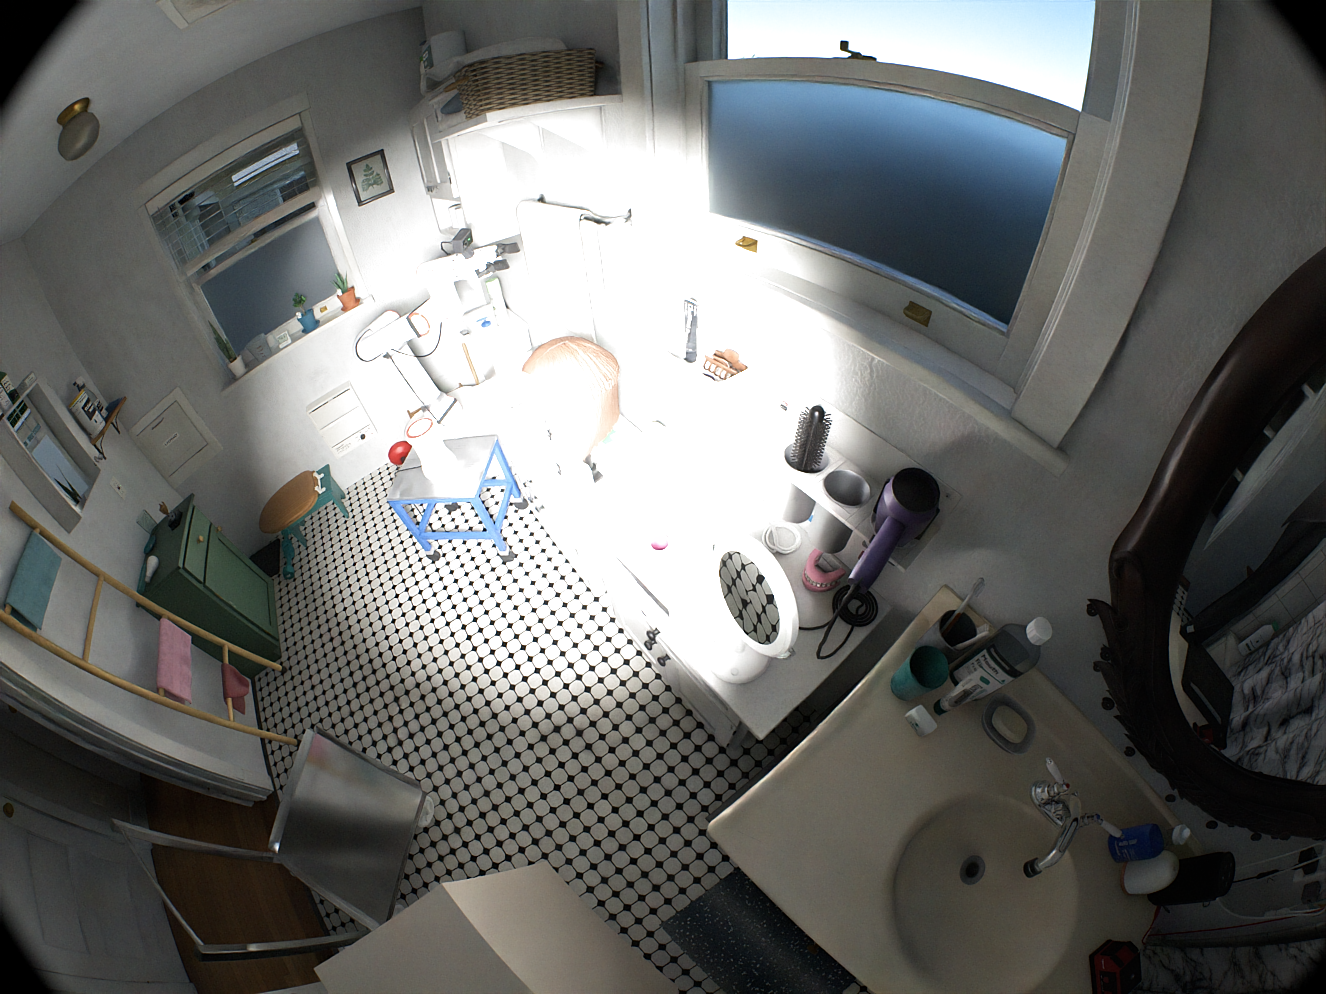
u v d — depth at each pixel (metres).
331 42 0.720
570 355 0.782
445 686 1.521
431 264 1.014
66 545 0.479
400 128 1.247
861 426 0.682
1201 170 0.108
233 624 1.263
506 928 0.598
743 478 1.075
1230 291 0.146
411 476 1.603
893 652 0.704
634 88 0.570
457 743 1.379
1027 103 0.242
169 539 1.035
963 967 0.373
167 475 1.292
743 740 1.185
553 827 1.207
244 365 1.372
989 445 0.504
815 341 0.670
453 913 0.534
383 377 2.034
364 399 2.025
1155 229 0.183
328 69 0.813
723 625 0.817
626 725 1.443
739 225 0.728
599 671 1.573
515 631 1.678
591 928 0.890
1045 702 0.556
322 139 1.041
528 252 1.154
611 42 0.532
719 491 1.049
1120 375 0.304
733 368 0.864
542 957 0.584
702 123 0.622
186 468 1.373
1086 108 0.207
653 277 0.914
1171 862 0.254
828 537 0.754
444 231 1.500
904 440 0.629
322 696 1.445
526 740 1.402
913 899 0.504
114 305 0.688
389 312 1.275
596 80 0.631
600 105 0.667
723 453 1.002
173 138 0.497
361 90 0.992
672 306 0.923
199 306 1.101
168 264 0.829
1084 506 0.411
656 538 0.901
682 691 1.354
